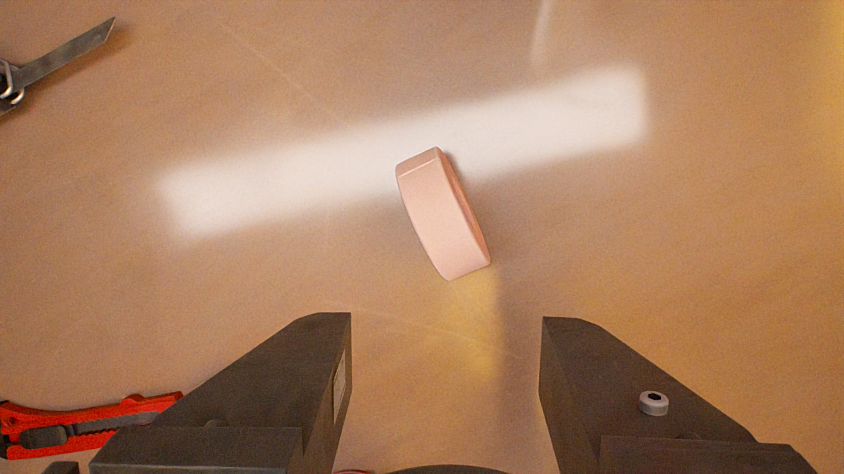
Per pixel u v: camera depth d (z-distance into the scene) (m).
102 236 0.427
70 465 0.124
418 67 0.392
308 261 0.410
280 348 0.173
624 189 0.382
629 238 0.383
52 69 0.401
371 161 0.400
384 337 0.408
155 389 0.431
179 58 0.411
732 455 0.118
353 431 0.415
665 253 0.381
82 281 0.431
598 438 0.134
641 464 0.115
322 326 0.186
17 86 0.406
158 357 0.429
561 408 0.163
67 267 0.432
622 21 0.374
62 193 0.428
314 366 0.163
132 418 0.426
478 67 0.387
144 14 0.411
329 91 0.400
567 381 0.157
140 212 0.422
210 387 0.153
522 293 0.394
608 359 0.168
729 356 0.381
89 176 0.425
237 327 0.420
